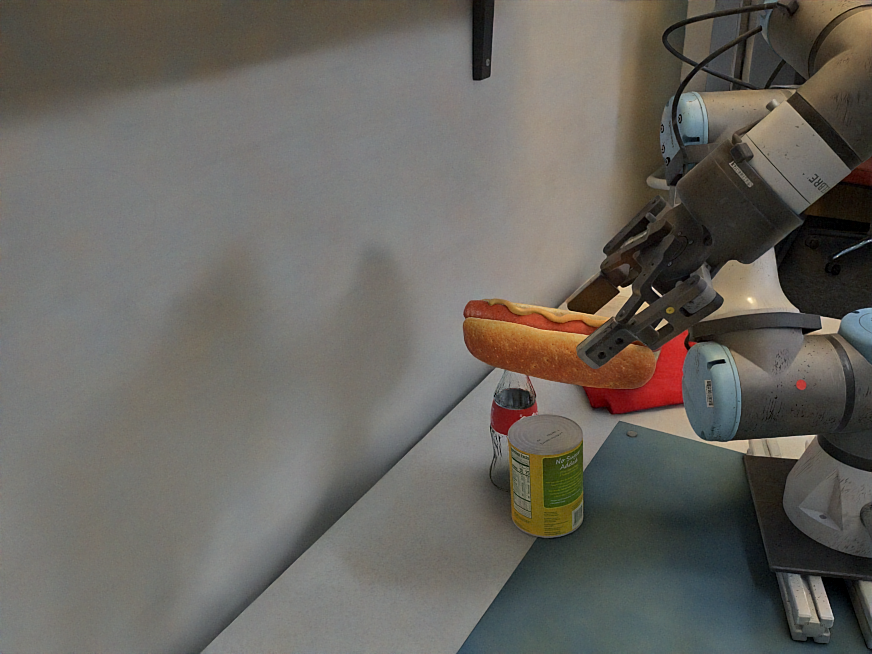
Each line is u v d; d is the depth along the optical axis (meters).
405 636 0.769
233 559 0.807
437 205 1.015
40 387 0.582
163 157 0.636
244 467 0.793
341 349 0.896
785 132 0.537
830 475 0.798
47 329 0.577
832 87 0.524
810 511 0.817
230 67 0.677
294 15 0.730
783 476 0.904
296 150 0.768
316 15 0.755
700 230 0.574
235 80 0.684
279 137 0.744
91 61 0.566
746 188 0.543
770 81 0.791
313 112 0.778
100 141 0.584
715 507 0.918
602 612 0.786
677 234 0.595
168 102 0.629
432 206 1.004
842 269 3.822
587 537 0.879
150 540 0.704
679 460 0.997
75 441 0.617
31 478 0.590
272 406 0.812
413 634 0.770
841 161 0.533
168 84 0.626
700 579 0.821
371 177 0.881
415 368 1.048
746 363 0.734
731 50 1.528
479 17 0.993
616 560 0.847
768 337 0.735
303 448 0.871
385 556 0.864
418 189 0.969
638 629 0.766
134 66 0.597
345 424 0.933
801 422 0.739
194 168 0.665
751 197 0.543
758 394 0.726
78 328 0.599
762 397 0.727
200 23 0.641
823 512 0.815
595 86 1.397
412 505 0.937
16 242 0.544
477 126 1.063
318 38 0.763
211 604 0.791
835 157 0.530
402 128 0.914
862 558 0.789
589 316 0.646
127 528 0.679
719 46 1.443
